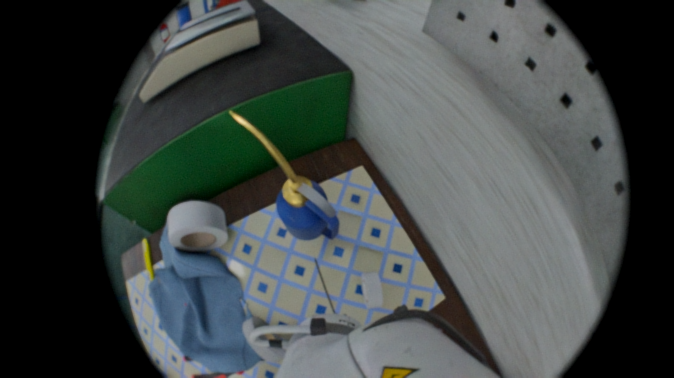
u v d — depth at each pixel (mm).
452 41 147
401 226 385
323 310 302
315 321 139
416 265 354
